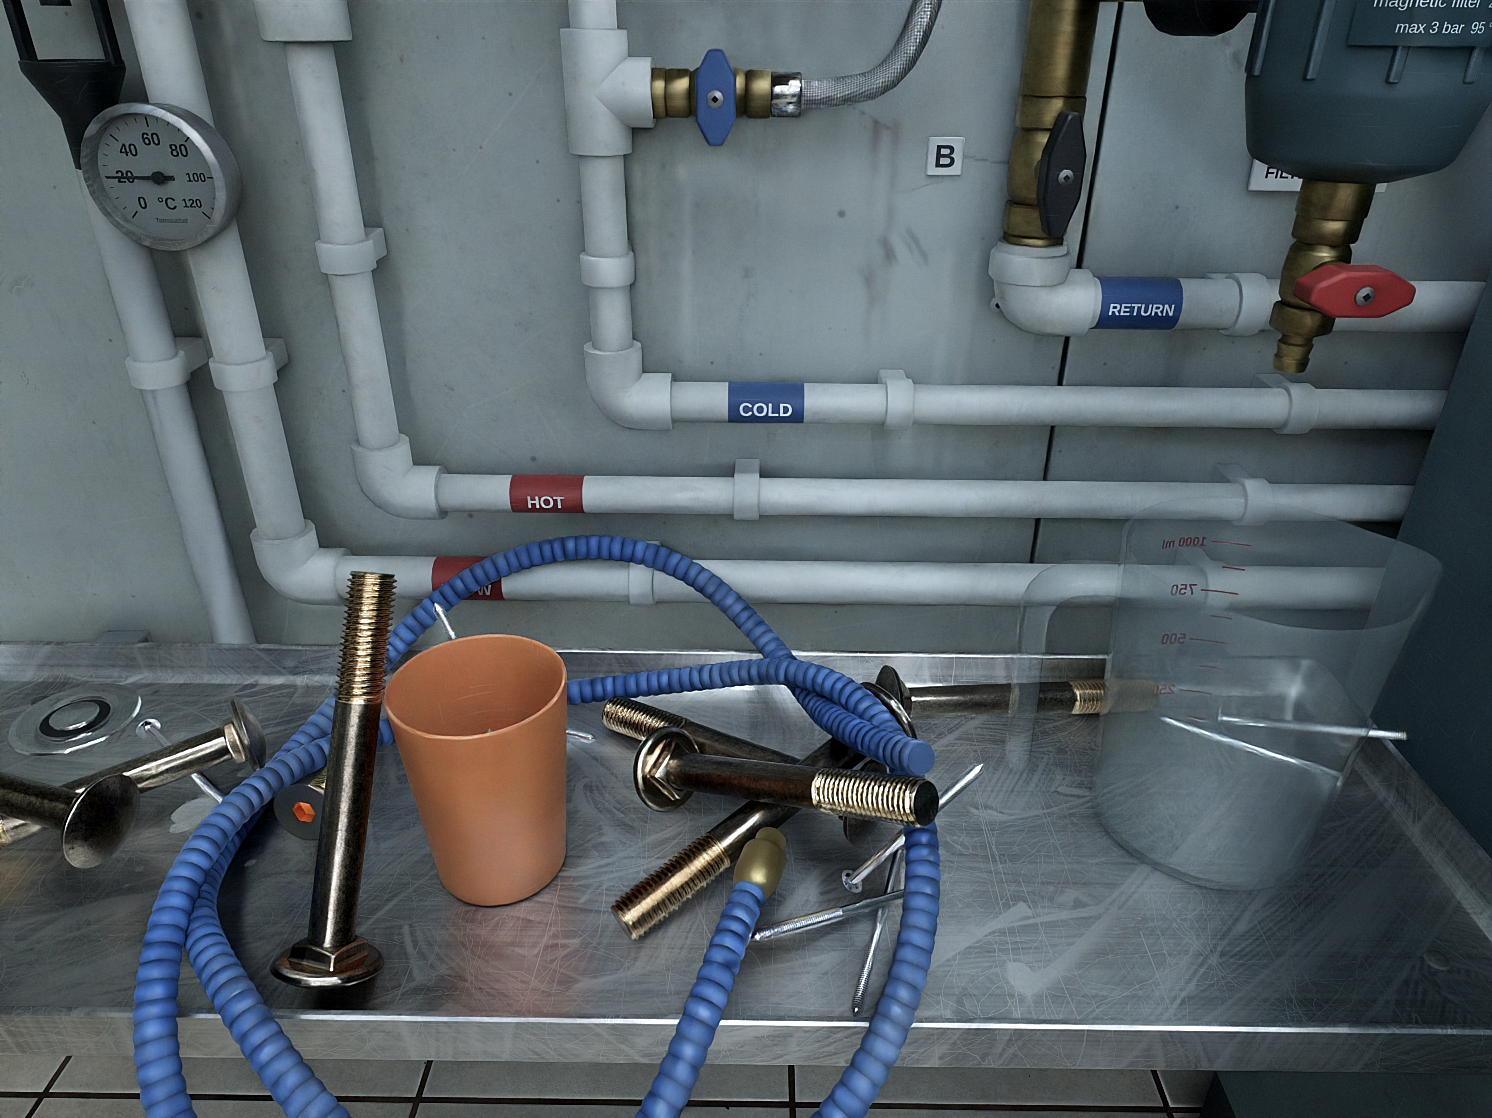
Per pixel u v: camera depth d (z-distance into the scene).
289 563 0.562
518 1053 0.372
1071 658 0.576
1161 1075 0.820
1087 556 0.612
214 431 0.578
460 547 0.613
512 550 0.560
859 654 0.576
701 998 0.357
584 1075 0.815
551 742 0.411
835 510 0.549
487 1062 0.825
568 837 0.475
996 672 0.581
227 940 0.382
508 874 0.428
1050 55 0.440
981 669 0.580
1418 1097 0.498
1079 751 0.534
